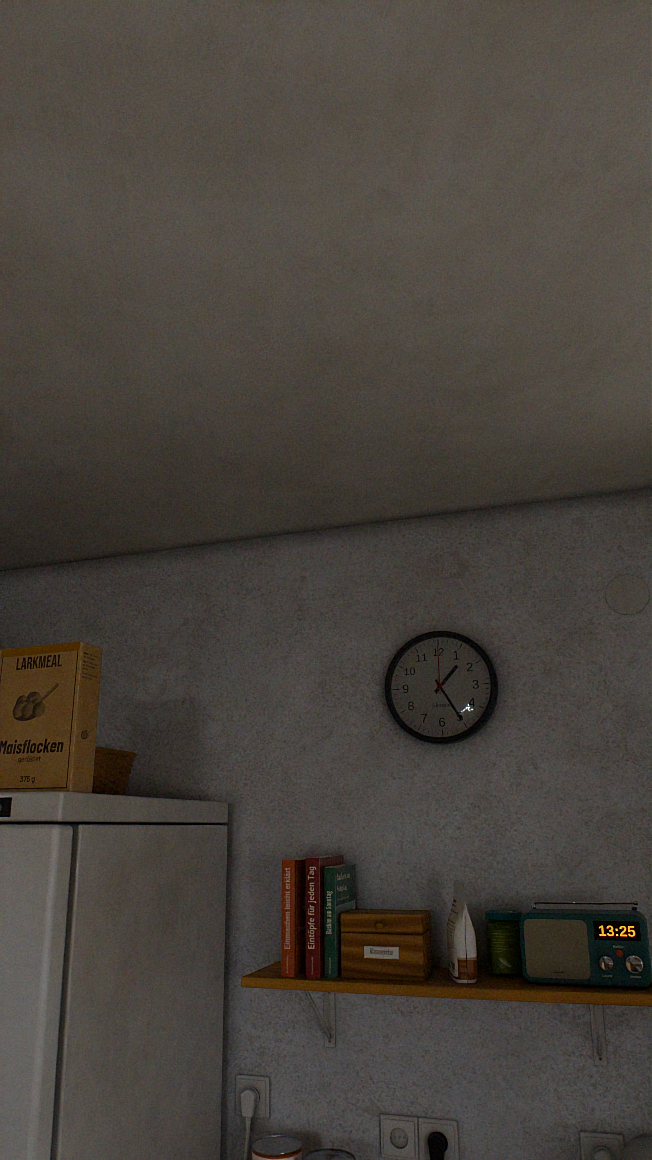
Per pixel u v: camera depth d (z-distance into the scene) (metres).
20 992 1.188
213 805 1.778
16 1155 1.116
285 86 0.802
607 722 1.672
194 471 1.682
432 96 0.814
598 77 0.792
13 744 1.409
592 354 1.274
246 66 0.779
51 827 1.254
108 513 1.900
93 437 1.530
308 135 0.861
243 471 1.685
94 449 1.579
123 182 0.921
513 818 1.676
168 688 2.028
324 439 1.550
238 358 1.278
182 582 2.107
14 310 1.149
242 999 1.744
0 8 0.714
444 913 1.664
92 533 2.027
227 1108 1.686
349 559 1.971
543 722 1.713
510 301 1.143
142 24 0.734
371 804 1.780
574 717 1.696
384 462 1.650
